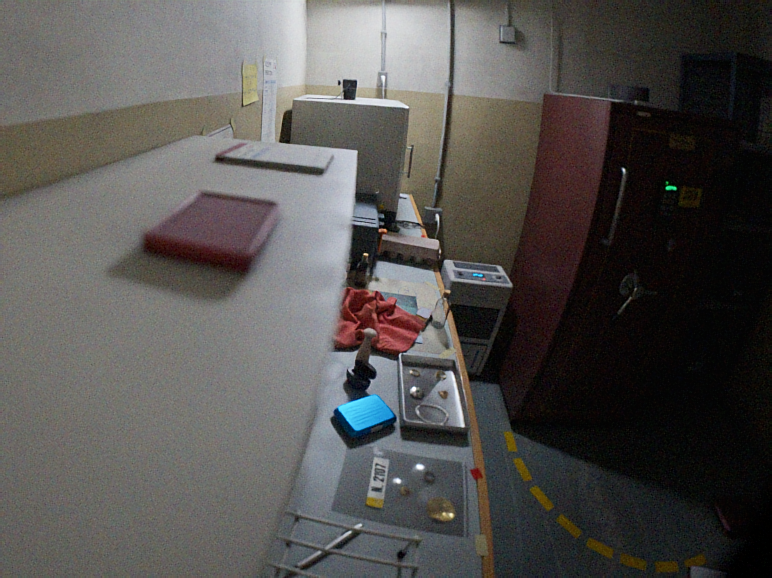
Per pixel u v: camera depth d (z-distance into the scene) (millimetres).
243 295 204
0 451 102
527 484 784
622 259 828
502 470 901
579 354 921
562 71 1342
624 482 522
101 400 130
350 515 376
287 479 91
